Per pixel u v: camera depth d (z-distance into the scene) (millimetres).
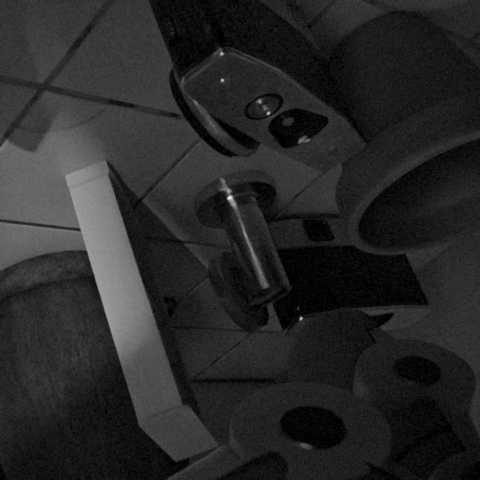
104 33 447
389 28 493
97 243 515
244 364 881
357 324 218
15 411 553
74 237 596
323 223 667
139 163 550
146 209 595
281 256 635
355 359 208
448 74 466
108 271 507
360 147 452
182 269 679
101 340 564
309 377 215
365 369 201
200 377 873
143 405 472
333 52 514
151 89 496
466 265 788
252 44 380
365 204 462
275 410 139
